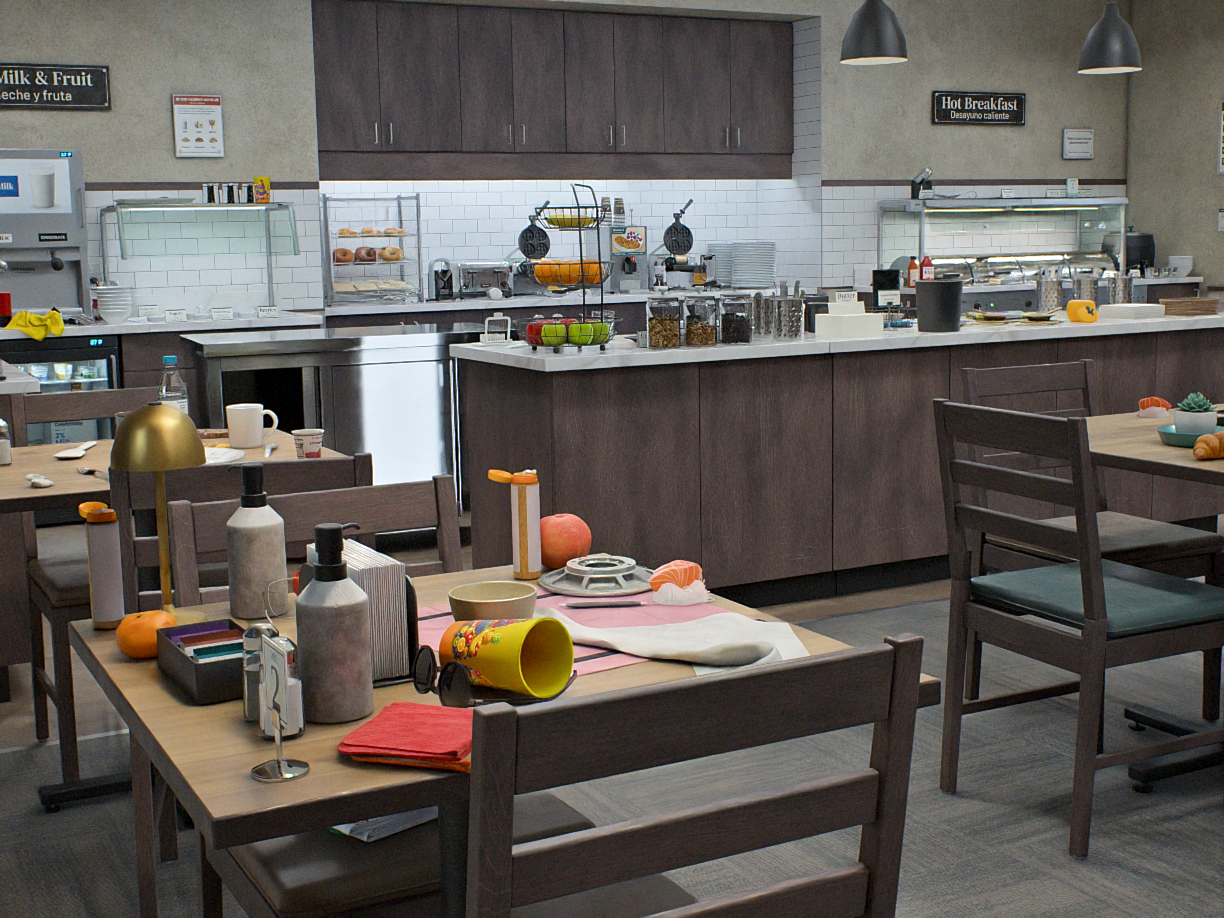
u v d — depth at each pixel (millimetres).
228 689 1576
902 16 9256
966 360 5204
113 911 2829
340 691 1494
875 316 5074
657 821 1280
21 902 2876
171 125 7353
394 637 1629
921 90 9384
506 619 1585
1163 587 3171
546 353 4621
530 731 1191
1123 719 3802
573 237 9181
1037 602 3109
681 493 4739
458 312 8218
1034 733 3711
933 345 5080
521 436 4717
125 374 6725
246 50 7477
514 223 8993
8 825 3257
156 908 2627
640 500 4674
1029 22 9715
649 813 3252
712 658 1656
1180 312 5801
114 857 3077
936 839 3083
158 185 7353
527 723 1187
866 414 5034
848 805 1373
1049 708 3899
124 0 7190
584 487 4579
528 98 8487
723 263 9414
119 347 6751
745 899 1348
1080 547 2904
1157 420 3645
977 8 9511
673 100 8908
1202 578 5276
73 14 7094
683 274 9375
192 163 7418
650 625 1844
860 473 5050
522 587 1765
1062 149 9960
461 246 8858
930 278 8789
